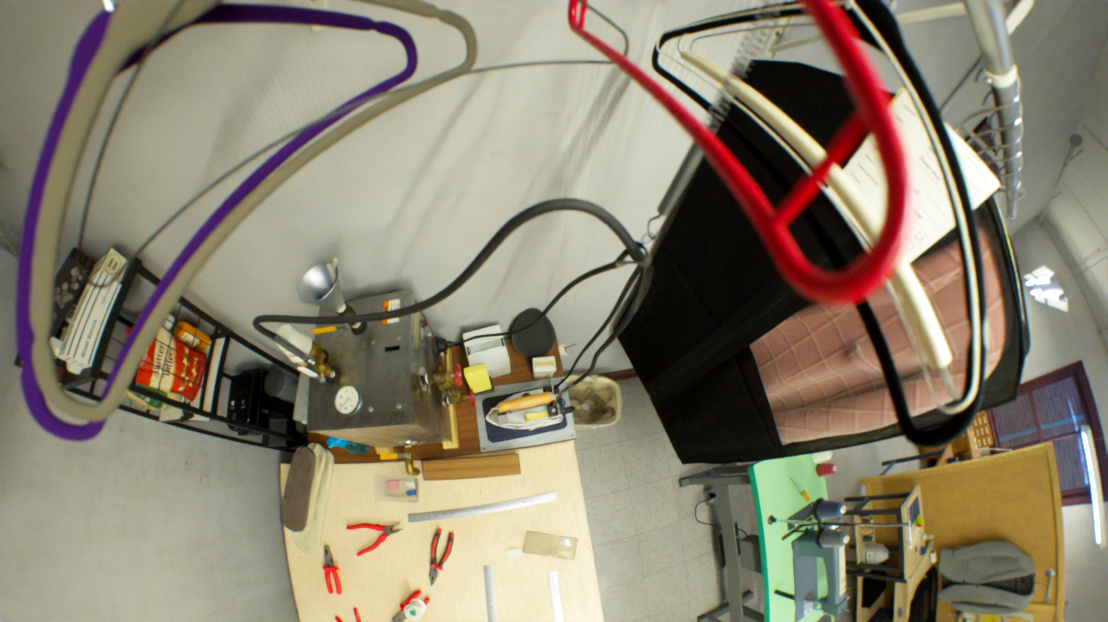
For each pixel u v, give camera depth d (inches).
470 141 15.52
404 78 6.91
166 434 19.83
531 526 32.07
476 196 19.78
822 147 8.40
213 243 3.88
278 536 37.09
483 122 14.44
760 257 15.64
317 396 21.02
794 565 31.63
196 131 7.46
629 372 70.46
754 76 9.58
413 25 8.18
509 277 29.85
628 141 16.68
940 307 5.14
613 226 9.60
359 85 10.27
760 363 19.16
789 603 28.66
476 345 36.60
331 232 19.26
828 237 4.87
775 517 35.70
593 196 21.31
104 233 7.20
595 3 8.15
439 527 31.39
